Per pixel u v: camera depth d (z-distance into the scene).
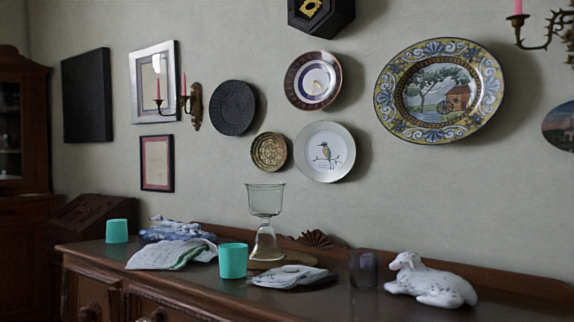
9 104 3.179
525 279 1.087
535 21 1.105
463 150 1.221
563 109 1.045
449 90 1.233
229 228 1.809
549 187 1.089
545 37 1.091
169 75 2.137
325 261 1.414
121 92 2.458
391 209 1.369
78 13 2.769
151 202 2.281
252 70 1.769
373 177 1.409
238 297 1.072
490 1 1.173
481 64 1.150
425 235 1.299
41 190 2.996
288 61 1.641
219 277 1.245
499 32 1.159
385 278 1.224
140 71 2.307
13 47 2.883
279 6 1.665
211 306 1.139
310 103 1.535
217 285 1.171
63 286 1.702
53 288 2.476
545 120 1.065
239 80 1.775
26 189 2.942
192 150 2.045
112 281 1.452
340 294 1.088
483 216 1.191
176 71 2.089
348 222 1.476
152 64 2.232
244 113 1.790
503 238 1.160
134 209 2.327
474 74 1.174
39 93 2.994
